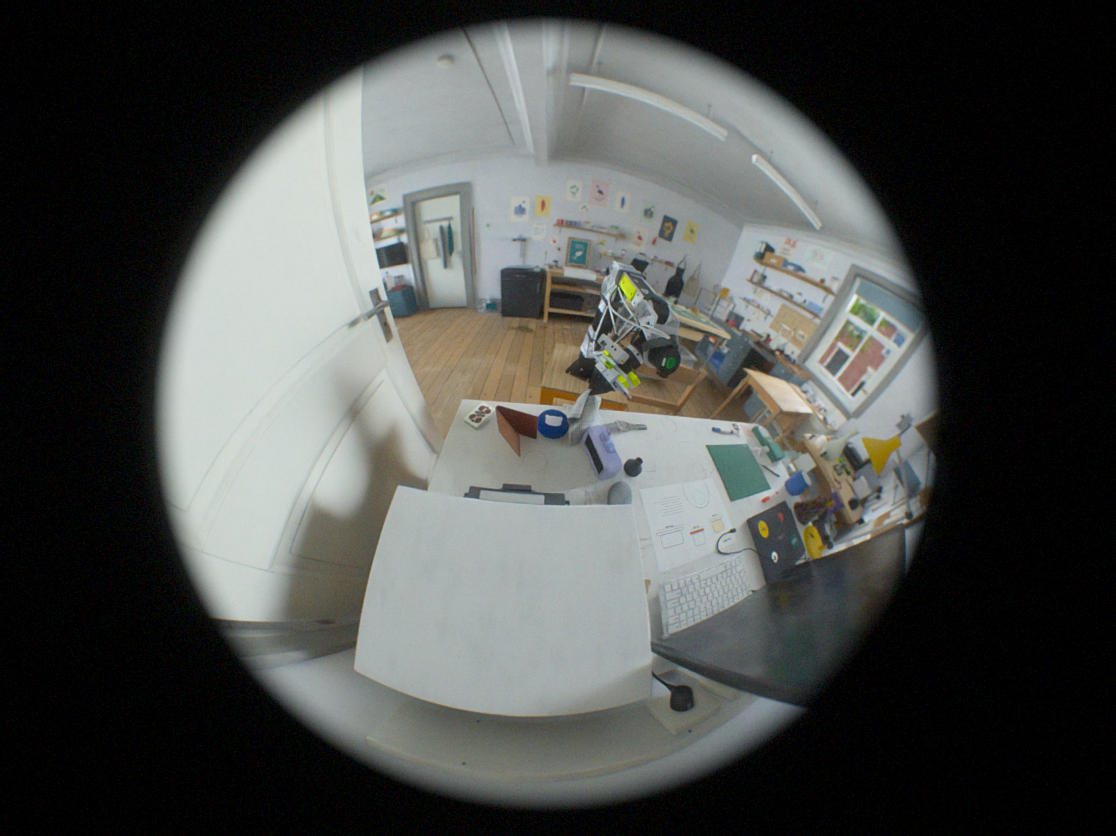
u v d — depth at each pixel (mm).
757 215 1115
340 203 168
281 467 177
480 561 203
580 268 2828
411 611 141
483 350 2224
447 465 447
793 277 1159
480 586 182
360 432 433
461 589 175
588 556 220
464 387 1740
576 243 2464
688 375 764
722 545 334
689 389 815
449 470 438
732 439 600
